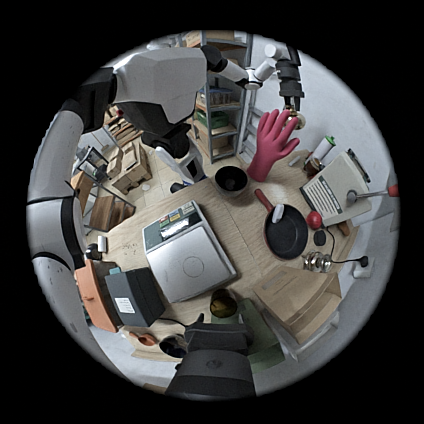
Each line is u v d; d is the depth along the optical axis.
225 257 0.286
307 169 0.397
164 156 0.405
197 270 0.258
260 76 0.182
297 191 0.412
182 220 0.334
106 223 0.849
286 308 0.135
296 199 0.401
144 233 0.337
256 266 0.334
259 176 0.397
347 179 0.162
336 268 0.262
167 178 1.518
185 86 0.147
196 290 0.242
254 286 0.310
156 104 0.155
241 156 1.482
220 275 0.253
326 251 0.323
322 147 0.292
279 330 0.150
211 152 1.333
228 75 0.204
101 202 0.928
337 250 0.315
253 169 0.390
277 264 0.330
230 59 0.255
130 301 0.185
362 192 0.117
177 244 0.278
